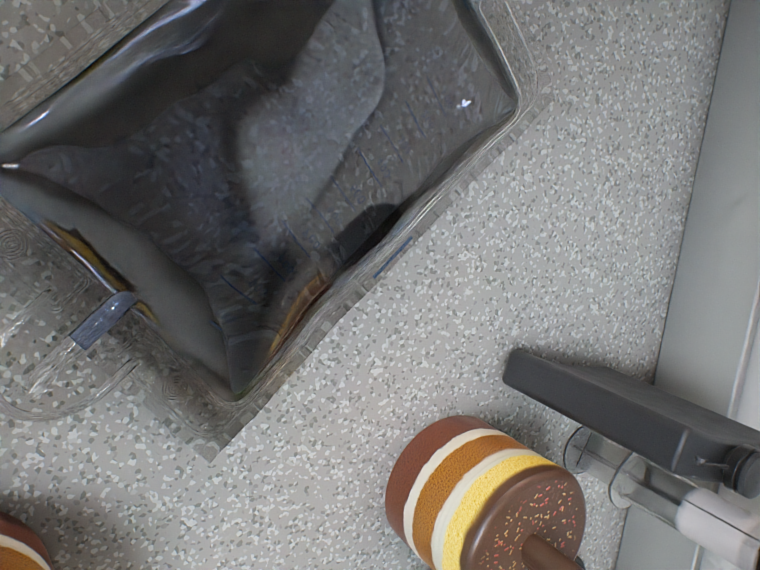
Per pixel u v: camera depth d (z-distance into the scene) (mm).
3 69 252
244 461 346
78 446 301
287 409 351
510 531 348
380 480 396
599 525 520
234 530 354
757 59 431
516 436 446
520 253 407
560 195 411
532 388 400
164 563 338
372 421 382
